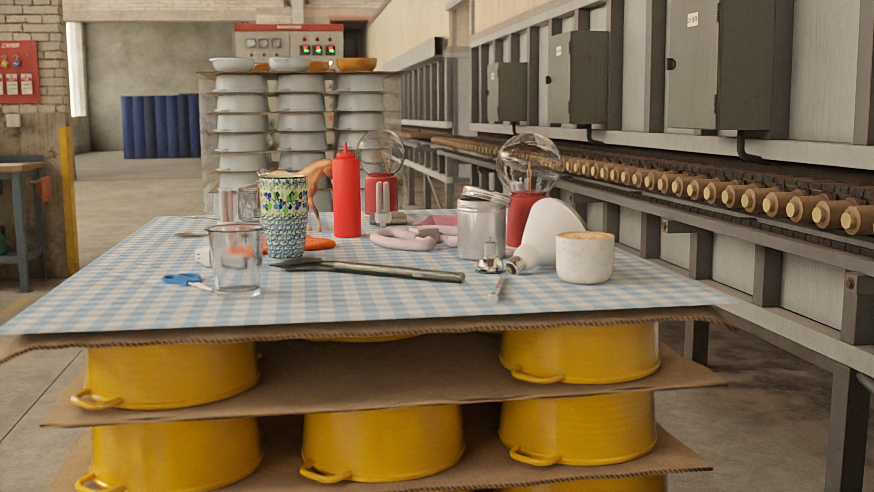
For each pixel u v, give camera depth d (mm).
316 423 1173
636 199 2955
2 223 6132
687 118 2728
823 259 1870
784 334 2535
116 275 1343
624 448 1195
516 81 5265
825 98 2402
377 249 1581
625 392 1190
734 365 3963
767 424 3206
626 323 1099
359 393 1139
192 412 1066
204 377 1096
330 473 1156
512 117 5294
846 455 2258
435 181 14766
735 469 2806
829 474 2318
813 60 2451
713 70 2545
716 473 2777
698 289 1203
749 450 2962
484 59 6557
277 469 1183
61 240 6216
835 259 1827
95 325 1022
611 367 1168
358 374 1222
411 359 1294
